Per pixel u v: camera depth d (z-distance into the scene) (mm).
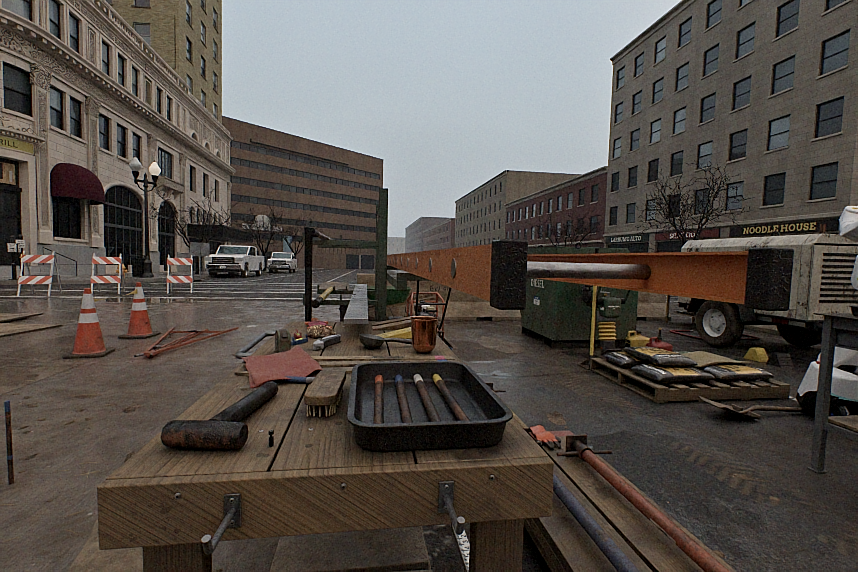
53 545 1579
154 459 626
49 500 1858
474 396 905
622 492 1568
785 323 4999
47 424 2672
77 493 1920
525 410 3114
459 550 1446
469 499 632
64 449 2342
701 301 6060
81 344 4382
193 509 573
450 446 677
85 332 4400
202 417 791
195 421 663
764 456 2450
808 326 4740
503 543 749
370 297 6608
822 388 2253
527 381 3863
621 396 3491
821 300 4651
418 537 1170
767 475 2229
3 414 2817
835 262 4657
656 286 857
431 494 622
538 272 838
